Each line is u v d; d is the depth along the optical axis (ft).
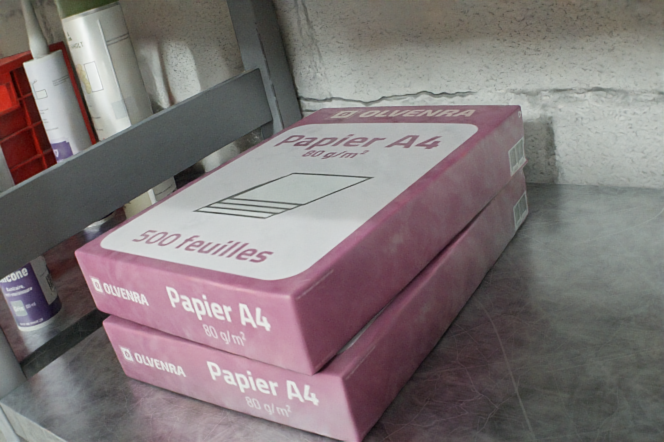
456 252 1.510
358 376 1.210
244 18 2.339
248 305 1.182
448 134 1.650
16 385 1.683
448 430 1.213
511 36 1.953
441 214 1.451
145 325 1.469
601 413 1.142
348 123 1.928
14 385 1.678
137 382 1.593
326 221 1.343
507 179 1.708
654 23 1.681
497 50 2.001
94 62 2.129
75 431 1.456
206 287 1.238
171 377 1.483
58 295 2.055
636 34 1.727
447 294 1.478
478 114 1.745
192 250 1.368
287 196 1.509
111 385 1.604
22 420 1.572
